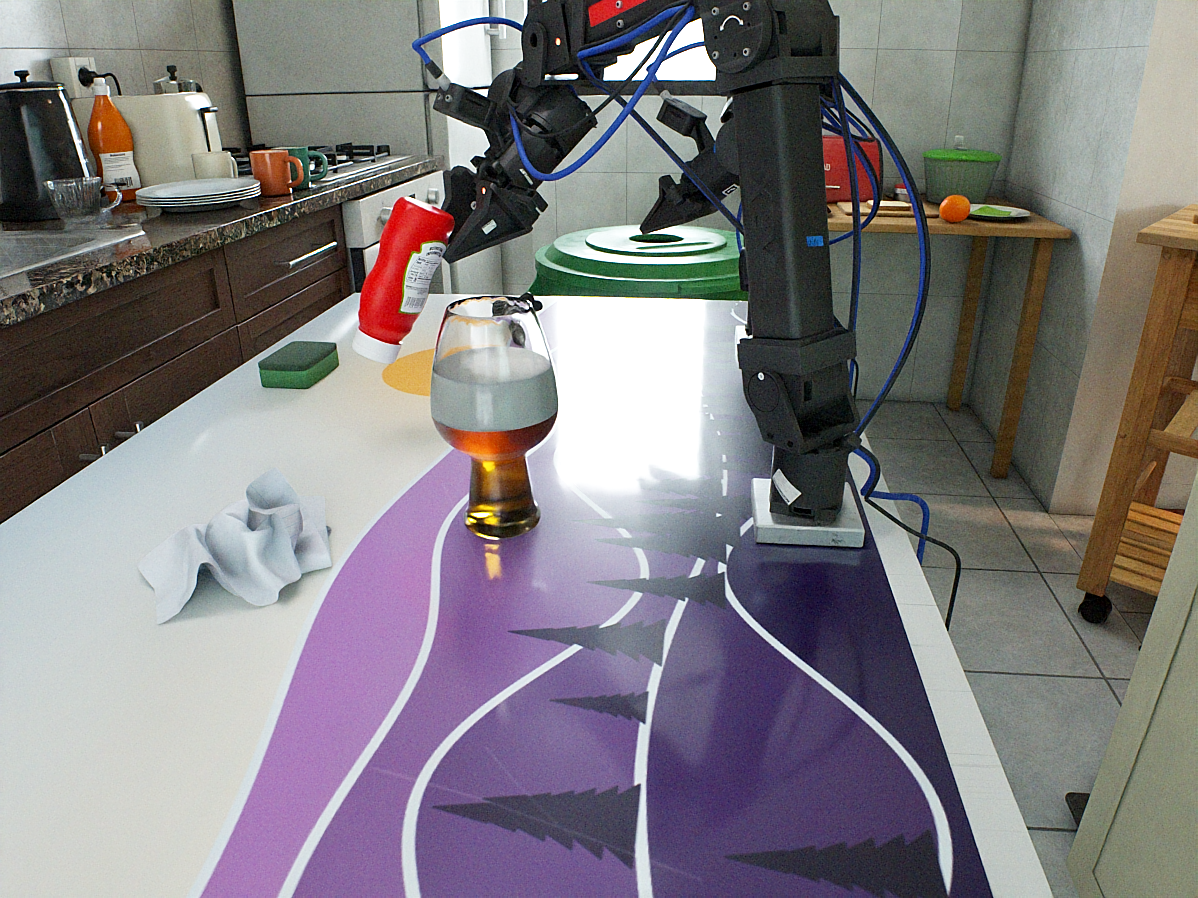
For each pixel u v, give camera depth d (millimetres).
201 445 859
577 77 802
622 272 1787
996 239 2791
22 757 458
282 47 2274
